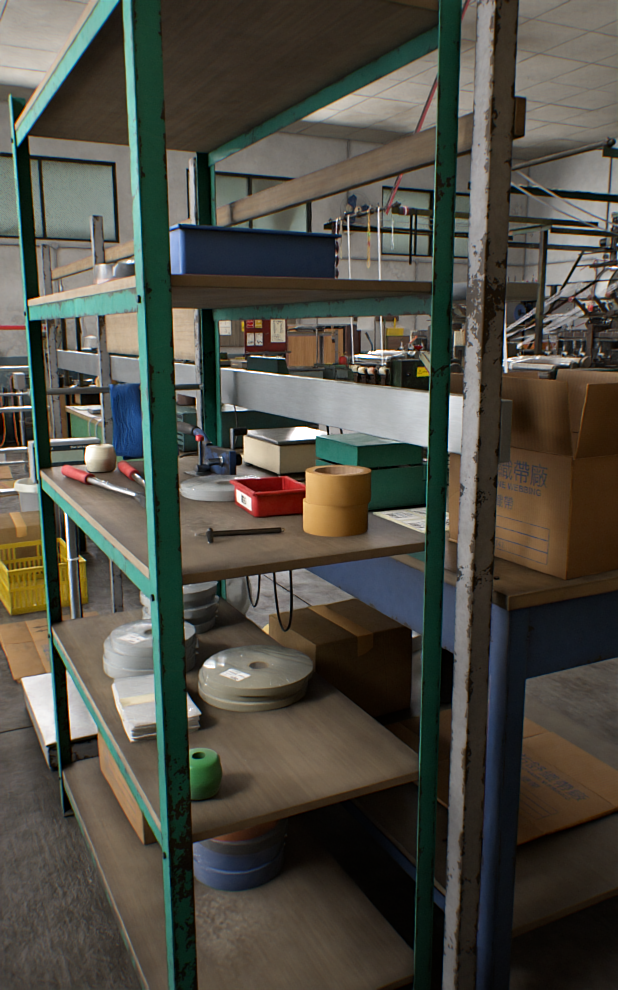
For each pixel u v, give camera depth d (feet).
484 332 3.743
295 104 5.081
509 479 4.649
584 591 4.339
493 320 3.753
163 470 3.426
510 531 4.693
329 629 7.197
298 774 4.345
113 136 5.912
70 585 9.079
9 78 25.421
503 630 4.278
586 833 5.602
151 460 3.395
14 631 10.908
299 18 3.683
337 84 4.609
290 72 4.453
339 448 6.071
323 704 5.158
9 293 29.091
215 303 5.381
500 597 4.169
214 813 3.995
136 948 4.837
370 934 4.946
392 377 18.368
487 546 3.986
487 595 4.044
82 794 6.444
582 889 5.041
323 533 4.229
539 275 19.430
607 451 4.345
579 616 4.450
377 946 4.849
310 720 4.946
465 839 4.288
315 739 4.717
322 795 4.148
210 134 5.857
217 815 3.979
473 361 3.811
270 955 4.781
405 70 24.726
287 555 3.870
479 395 3.800
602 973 5.162
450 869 4.403
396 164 4.446
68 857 6.309
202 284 3.366
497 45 3.496
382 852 6.362
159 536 3.472
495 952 4.651
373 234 35.019
